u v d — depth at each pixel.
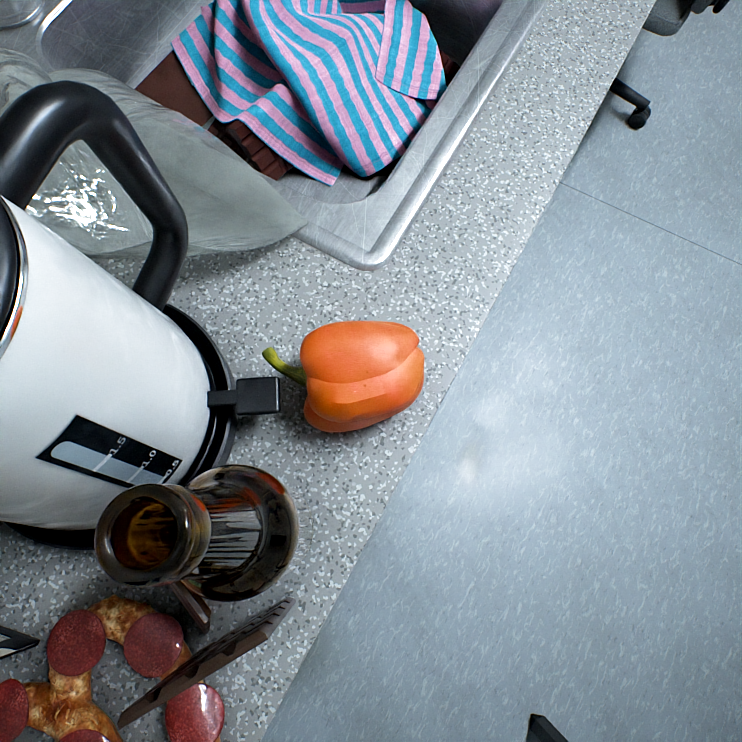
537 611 1.164
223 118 0.555
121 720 0.216
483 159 0.448
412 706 1.107
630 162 1.537
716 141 1.560
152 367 0.267
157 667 0.311
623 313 1.388
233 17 0.532
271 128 0.536
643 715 1.101
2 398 0.180
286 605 0.306
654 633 1.150
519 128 0.458
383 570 1.191
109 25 0.553
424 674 1.126
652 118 1.587
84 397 0.217
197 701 0.307
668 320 1.381
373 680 1.122
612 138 1.564
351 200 0.575
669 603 1.169
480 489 1.246
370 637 1.148
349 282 0.412
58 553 0.349
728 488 1.246
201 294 0.408
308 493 0.361
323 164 0.583
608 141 1.561
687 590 1.177
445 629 1.153
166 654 0.313
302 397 0.383
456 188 0.439
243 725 0.319
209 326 0.400
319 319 0.402
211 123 0.608
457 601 1.170
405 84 0.577
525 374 1.335
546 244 1.452
